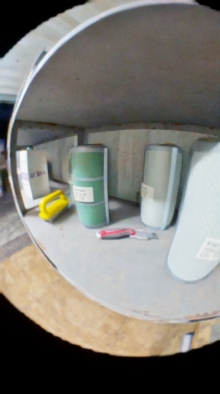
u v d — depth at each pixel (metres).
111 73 0.109
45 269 0.572
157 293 0.102
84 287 0.093
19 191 0.206
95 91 0.160
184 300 0.078
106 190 0.284
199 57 0.055
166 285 0.119
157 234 0.278
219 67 0.058
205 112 0.217
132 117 0.350
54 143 0.682
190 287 0.105
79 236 0.228
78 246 0.192
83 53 0.052
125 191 0.508
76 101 0.188
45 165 0.406
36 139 0.582
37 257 0.668
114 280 0.127
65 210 0.323
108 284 0.115
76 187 0.236
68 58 0.050
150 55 0.071
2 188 1.600
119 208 0.417
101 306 0.407
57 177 0.752
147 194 0.281
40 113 0.186
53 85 0.096
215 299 0.057
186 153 0.389
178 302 0.076
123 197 0.519
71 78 0.097
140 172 0.487
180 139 0.386
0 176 1.541
